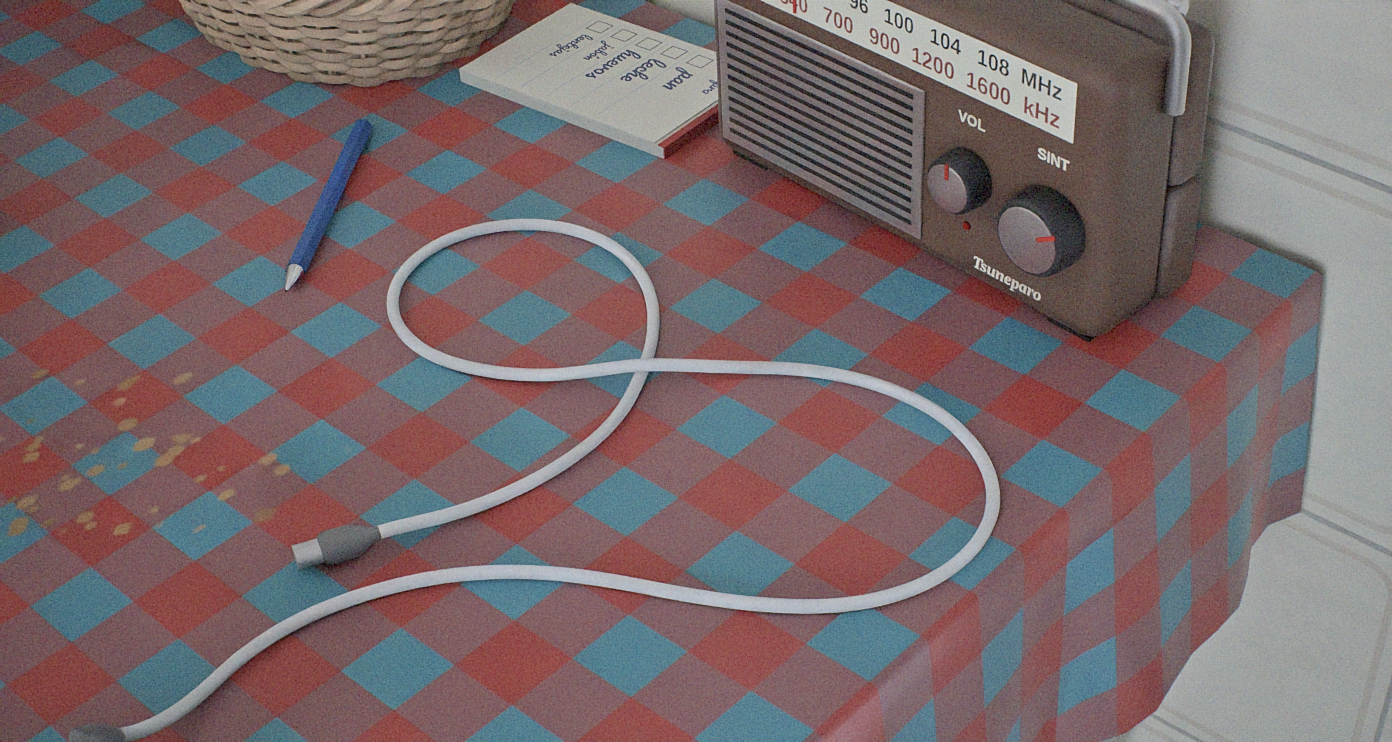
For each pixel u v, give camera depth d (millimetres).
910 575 754
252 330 895
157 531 790
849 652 724
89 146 1033
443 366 869
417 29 1039
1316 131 876
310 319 900
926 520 778
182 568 772
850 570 758
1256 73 883
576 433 829
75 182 1004
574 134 1018
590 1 1134
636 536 778
